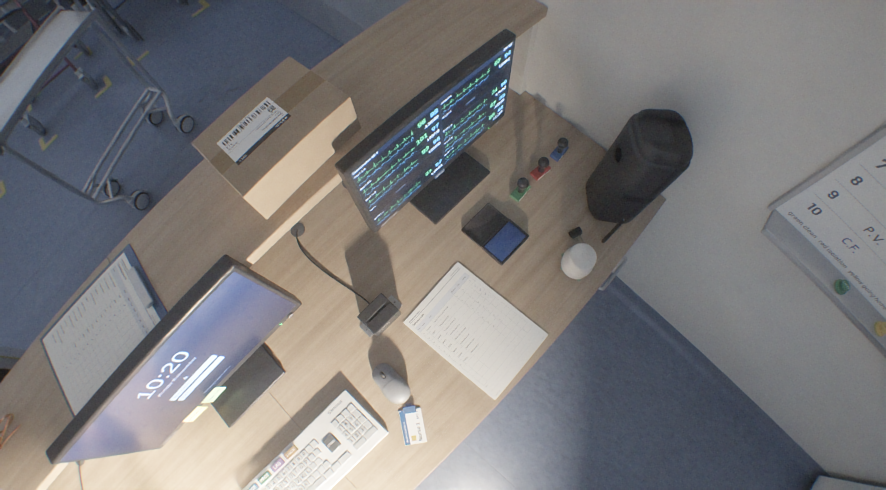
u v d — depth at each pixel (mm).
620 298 1772
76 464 891
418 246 1086
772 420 1463
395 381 940
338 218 1119
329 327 1022
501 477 1546
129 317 679
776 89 628
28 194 2084
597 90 1017
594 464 1546
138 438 728
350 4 1867
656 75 836
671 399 1617
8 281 1881
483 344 997
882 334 690
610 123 1075
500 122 1207
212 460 910
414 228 1103
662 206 1157
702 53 703
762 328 1148
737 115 741
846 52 477
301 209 750
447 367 984
